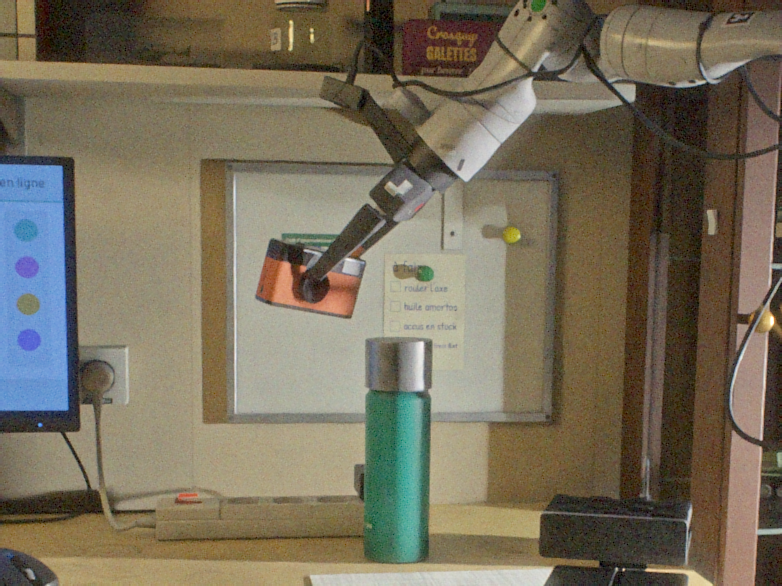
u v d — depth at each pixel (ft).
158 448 5.998
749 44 4.154
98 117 5.747
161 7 5.723
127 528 5.448
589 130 6.110
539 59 4.573
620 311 6.261
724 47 4.215
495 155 6.055
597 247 6.197
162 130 5.799
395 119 5.957
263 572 4.939
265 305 5.951
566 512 4.218
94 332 5.877
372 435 5.052
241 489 6.088
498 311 6.131
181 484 6.039
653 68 4.407
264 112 5.859
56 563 5.008
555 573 4.433
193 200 5.864
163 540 5.387
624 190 6.178
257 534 5.441
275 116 5.869
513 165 6.075
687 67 4.332
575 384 6.277
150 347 5.927
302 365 6.018
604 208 6.175
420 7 5.903
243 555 5.182
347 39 5.871
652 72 4.422
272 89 5.103
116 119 5.760
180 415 5.993
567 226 6.159
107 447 5.960
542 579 4.896
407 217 4.856
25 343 5.227
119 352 5.773
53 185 5.154
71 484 5.958
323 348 6.022
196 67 5.203
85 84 5.052
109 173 5.788
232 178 5.833
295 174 5.888
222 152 5.854
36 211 5.159
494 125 4.679
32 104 5.695
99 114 5.746
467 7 5.580
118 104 5.753
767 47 4.117
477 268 6.085
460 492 6.262
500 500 6.300
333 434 6.121
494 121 4.671
